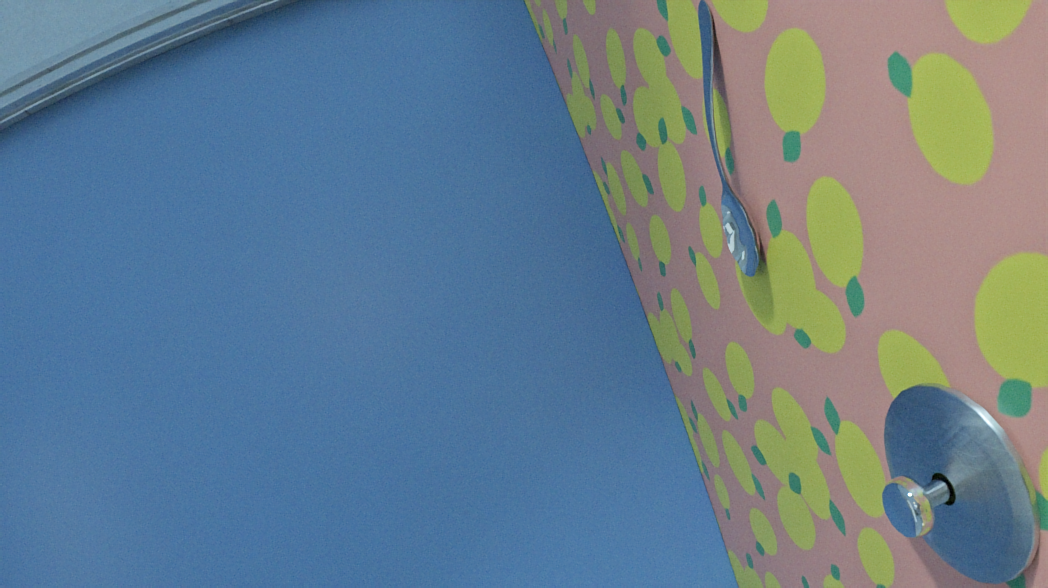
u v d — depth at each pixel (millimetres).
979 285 168
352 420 589
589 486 581
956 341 186
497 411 592
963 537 194
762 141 276
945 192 171
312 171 630
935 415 198
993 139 145
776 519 411
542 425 590
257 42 656
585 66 522
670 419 591
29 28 714
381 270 613
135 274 611
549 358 600
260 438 585
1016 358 159
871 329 236
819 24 203
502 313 607
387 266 614
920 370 210
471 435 588
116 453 580
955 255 175
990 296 164
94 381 592
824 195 240
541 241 619
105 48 614
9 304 605
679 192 407
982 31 134
